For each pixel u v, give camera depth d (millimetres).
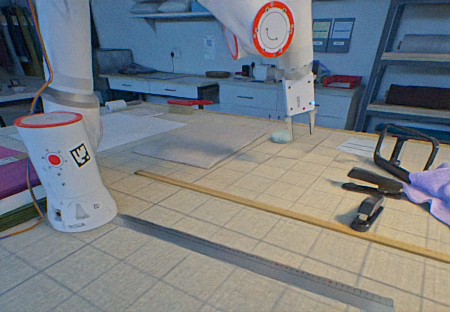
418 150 1044
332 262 523
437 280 486
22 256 531
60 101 575
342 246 562
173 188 770
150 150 986
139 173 836
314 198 728
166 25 3149
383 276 493
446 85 2210
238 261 520
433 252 538
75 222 582
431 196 727
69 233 594
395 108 2094
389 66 2328
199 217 648
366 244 568
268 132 1224
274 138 1090
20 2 4141
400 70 2306
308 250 551
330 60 2519
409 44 1992
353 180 753
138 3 3185
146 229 604
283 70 658
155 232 595
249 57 2866
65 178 538
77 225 586
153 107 1645
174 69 3390
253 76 2946
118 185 785
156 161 935
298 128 1281
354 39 2354
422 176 732
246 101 2649
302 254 541
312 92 689
